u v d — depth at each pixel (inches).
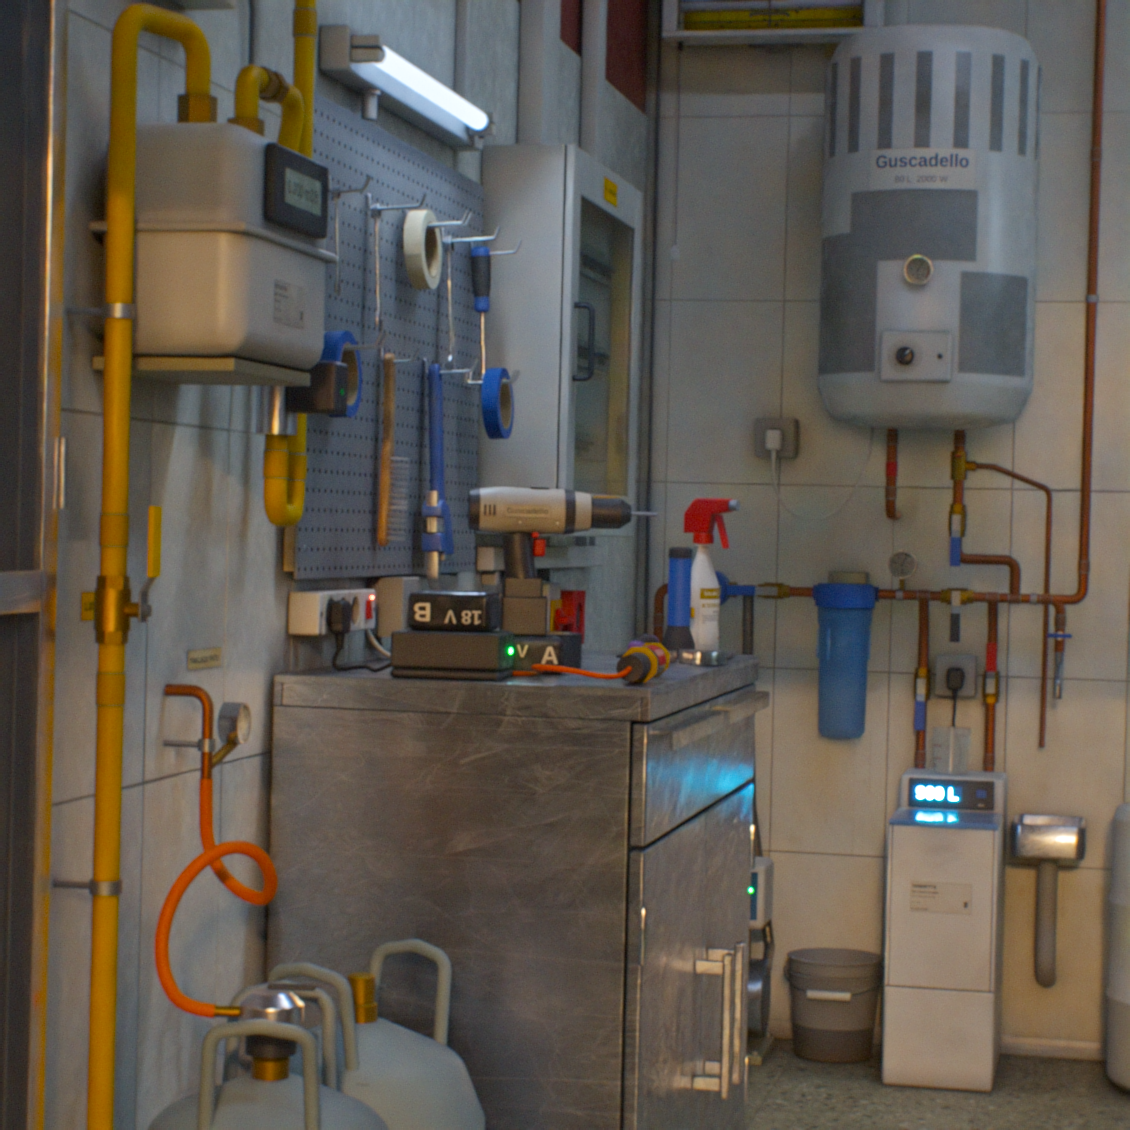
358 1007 117.06
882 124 199.34
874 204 199.76
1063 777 213.80
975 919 198.53
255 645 124.70
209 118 104.53
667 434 220.83
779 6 214.87
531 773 123.97
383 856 125.64
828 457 217.78
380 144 139.17
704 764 139.83
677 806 131.64
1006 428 214.50
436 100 144.22
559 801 123.68
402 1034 117.13
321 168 109.54
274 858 126.87
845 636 211.84
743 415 219.33
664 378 220.79
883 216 199.28
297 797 126.57
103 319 103.45
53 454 97.94
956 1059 198.97
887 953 200.04
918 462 216.14
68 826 103.17
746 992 158.31
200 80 104.57
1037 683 214.18
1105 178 212.55
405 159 144.00
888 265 199.10
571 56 190.24
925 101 198.01
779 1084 199.60
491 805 124.42
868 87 200.14
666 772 128.16
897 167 198.68
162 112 110.93
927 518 216.03
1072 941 213.80
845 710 212.17
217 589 119.30
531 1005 124.09
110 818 100.96
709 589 156.26
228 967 122.29
